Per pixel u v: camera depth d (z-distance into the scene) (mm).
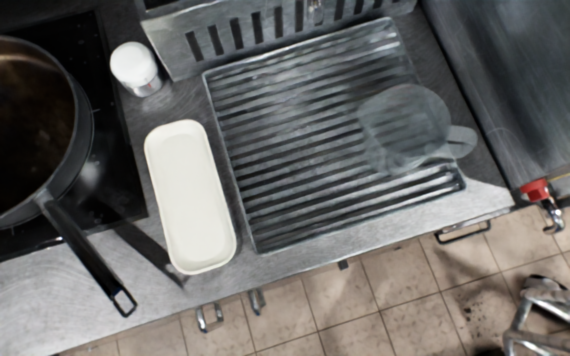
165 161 619
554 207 803
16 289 583
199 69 643
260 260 581
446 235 1468
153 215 603
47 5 704
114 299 499
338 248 581
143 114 646
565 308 1170
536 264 1432
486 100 586
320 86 625
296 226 587
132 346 1408
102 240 596
